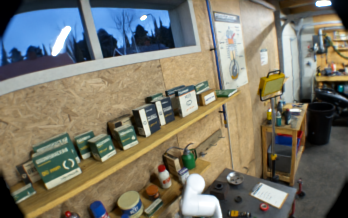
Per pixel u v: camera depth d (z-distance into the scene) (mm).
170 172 950
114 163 519
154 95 815
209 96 949
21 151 498
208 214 526
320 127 2558
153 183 886
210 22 1149
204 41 1185
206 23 1194
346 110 2873
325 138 2581
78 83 630
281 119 2116
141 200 778
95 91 679
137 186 844
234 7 1499
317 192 1803
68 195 410
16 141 487
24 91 502
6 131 463
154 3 987
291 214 1576
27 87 508
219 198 1128
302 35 4195
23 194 390
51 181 437
